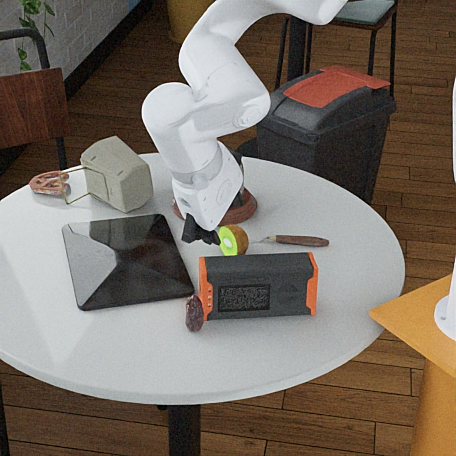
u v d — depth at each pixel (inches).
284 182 63.91
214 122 41.34
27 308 49.62
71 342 47.03
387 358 92.91
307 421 84.28
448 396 48.08
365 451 81.00
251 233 57.44
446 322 47.18
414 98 157.79
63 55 149.57
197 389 43.96
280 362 45.96
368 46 182.53
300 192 62.61
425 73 169.21
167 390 43.84
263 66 170.53
